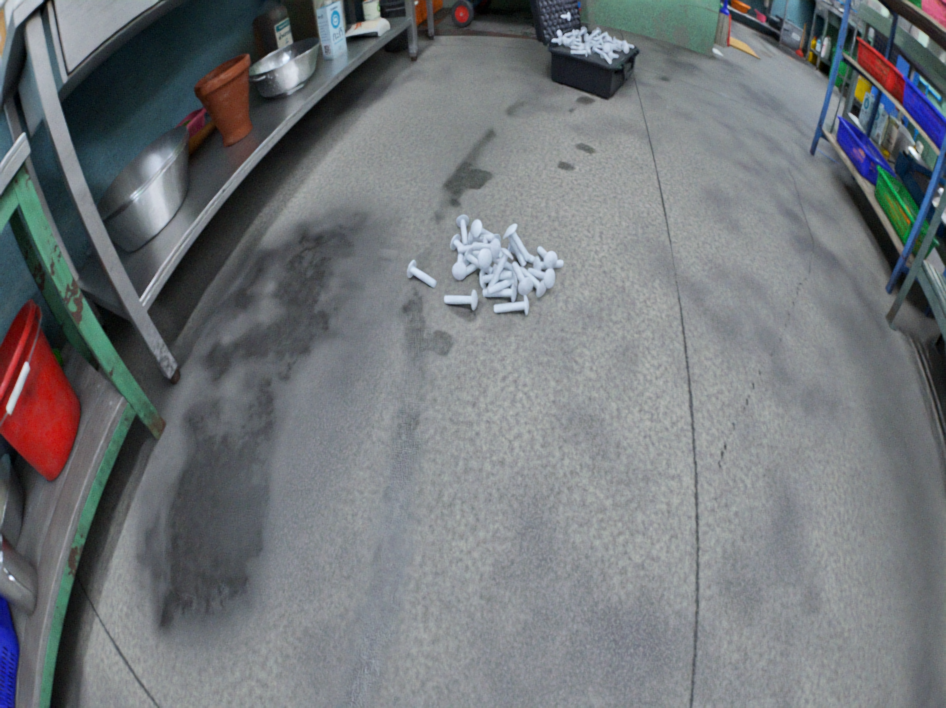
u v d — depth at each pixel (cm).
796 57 331.1
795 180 119.2
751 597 45.6
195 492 57.2
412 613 49.1
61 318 57.1
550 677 43.8
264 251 95.4
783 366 69.5
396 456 62.8
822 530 48.5
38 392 33.8
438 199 103.0
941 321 47.7
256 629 45.6
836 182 125.7
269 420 66.4
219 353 75.8
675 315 78.3
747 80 195.2
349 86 164.8
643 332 75.9
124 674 34.2
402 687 43.3
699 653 42.7
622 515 56.0
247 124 95.0
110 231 59.1
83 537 38.4
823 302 80.4
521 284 76.4
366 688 42.8
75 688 26.4
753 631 42.6
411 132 128.0
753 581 46.9
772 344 73.0
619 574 51.0
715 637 43.5
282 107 104.8
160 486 56.9
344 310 81.4
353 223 99.0
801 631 40.1
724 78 186.9
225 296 86.3
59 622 26.8
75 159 34.3
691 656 42.7
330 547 54.0
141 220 64.1
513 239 84.0
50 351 39.8
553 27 147.8
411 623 48.3
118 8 32.8
